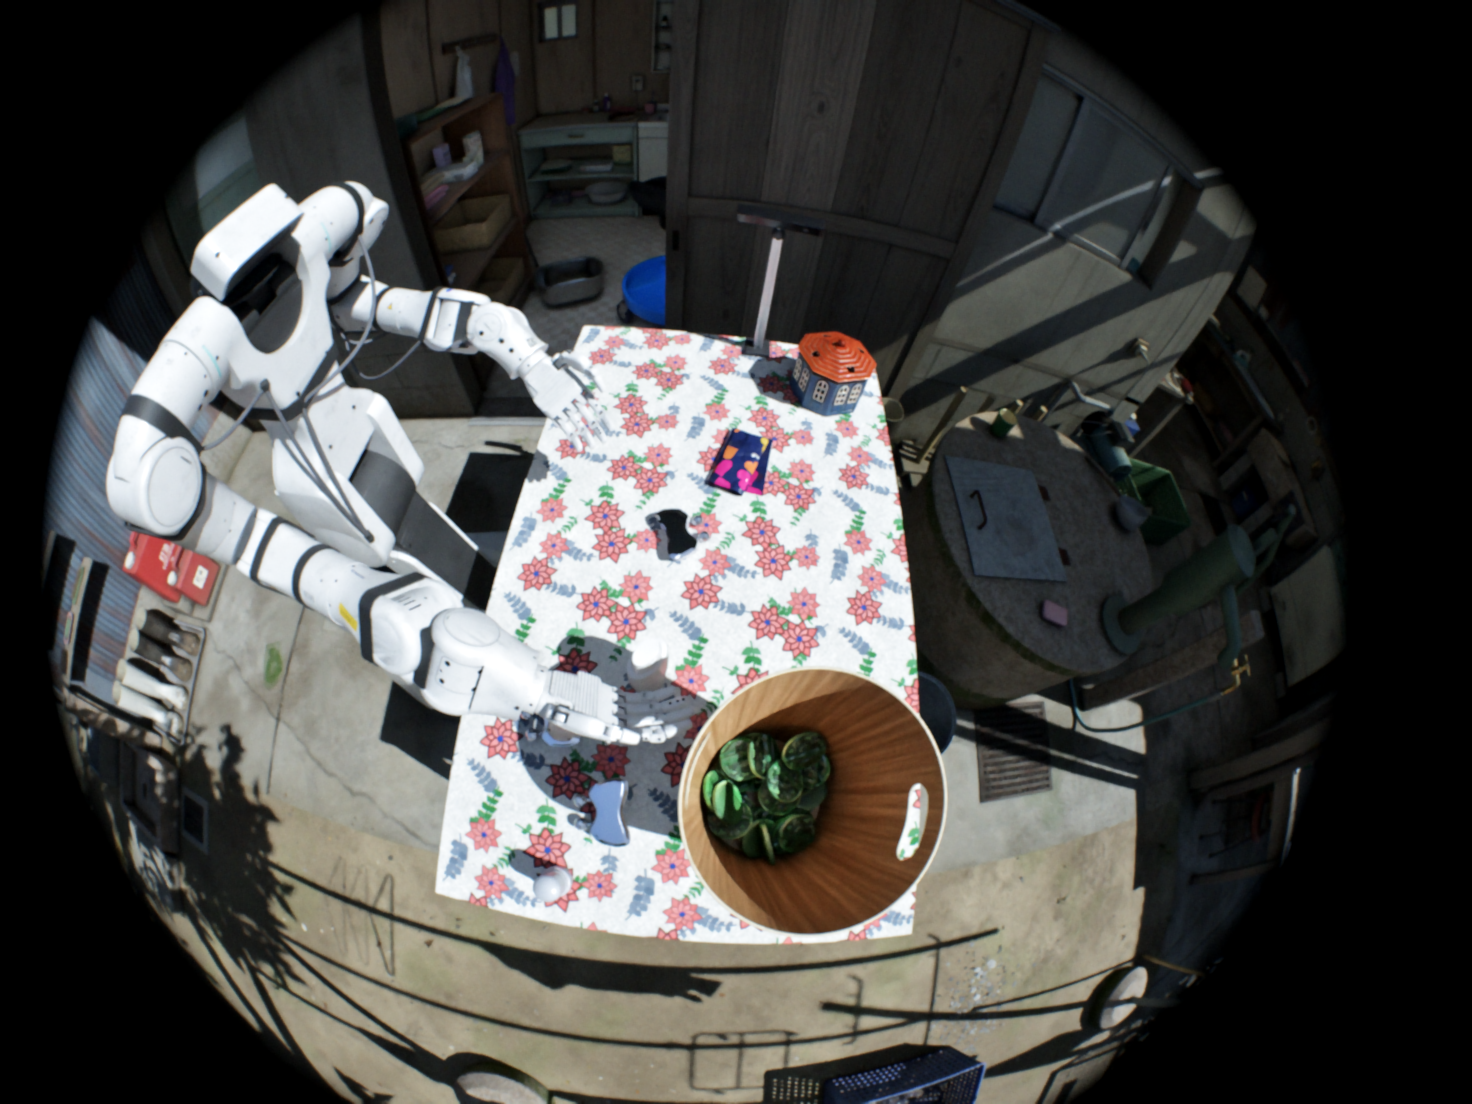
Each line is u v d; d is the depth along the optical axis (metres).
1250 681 1.564
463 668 0.425
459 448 1.903
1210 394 2.459
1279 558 1.831
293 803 1.198
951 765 1.430
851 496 0.896
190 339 0.237
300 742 1.304
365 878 1.131
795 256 1.256
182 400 0.247
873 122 0.832
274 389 0.383
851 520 0.871
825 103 0.805
